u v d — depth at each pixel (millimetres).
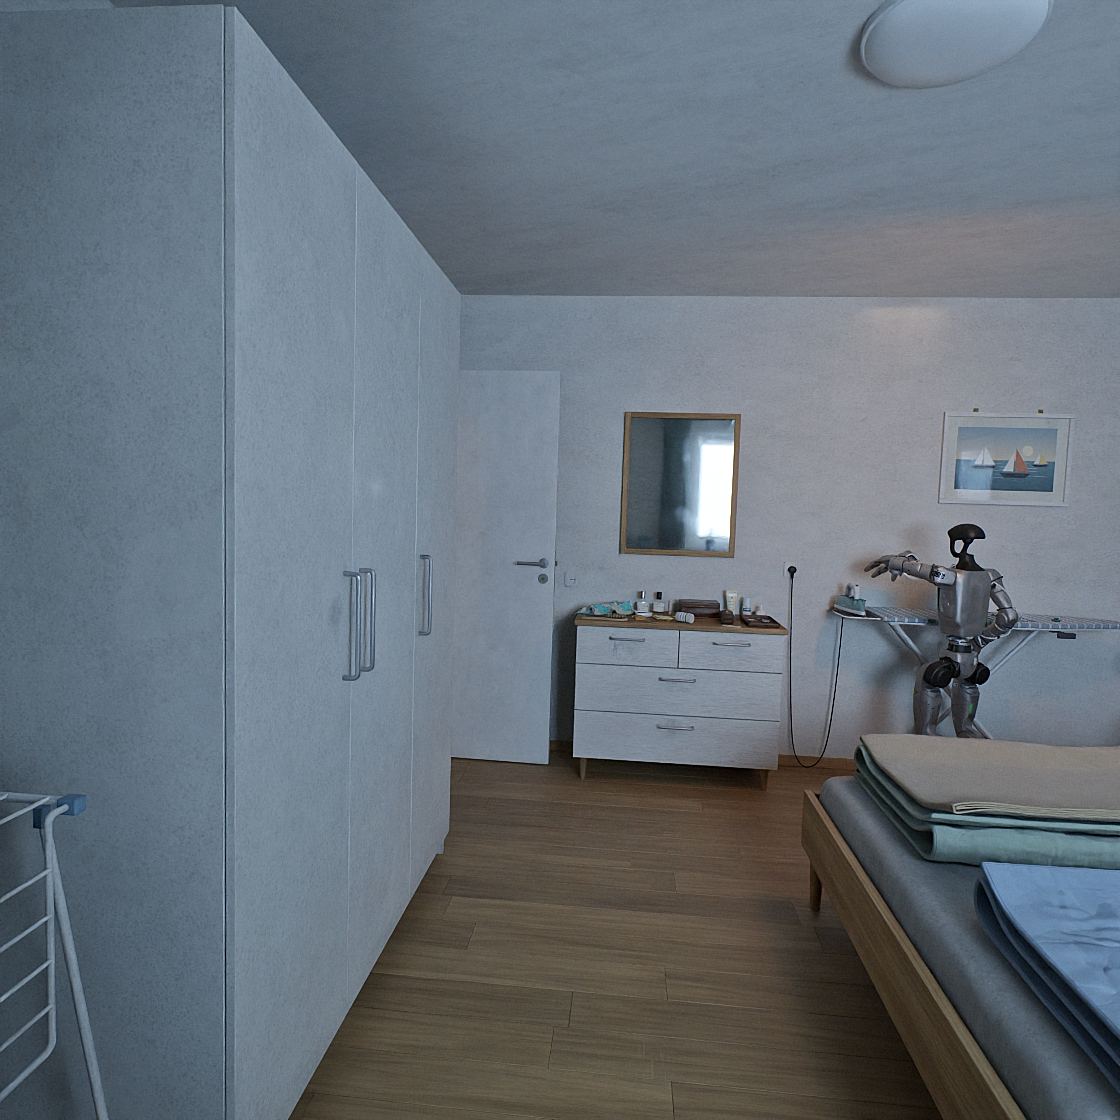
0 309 1175
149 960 1228
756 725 3381
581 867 2657
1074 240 2810
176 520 1171
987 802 1652
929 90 1857
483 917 2315
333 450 1535
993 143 2108
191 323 1146
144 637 1190
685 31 1659
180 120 1126
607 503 3810
